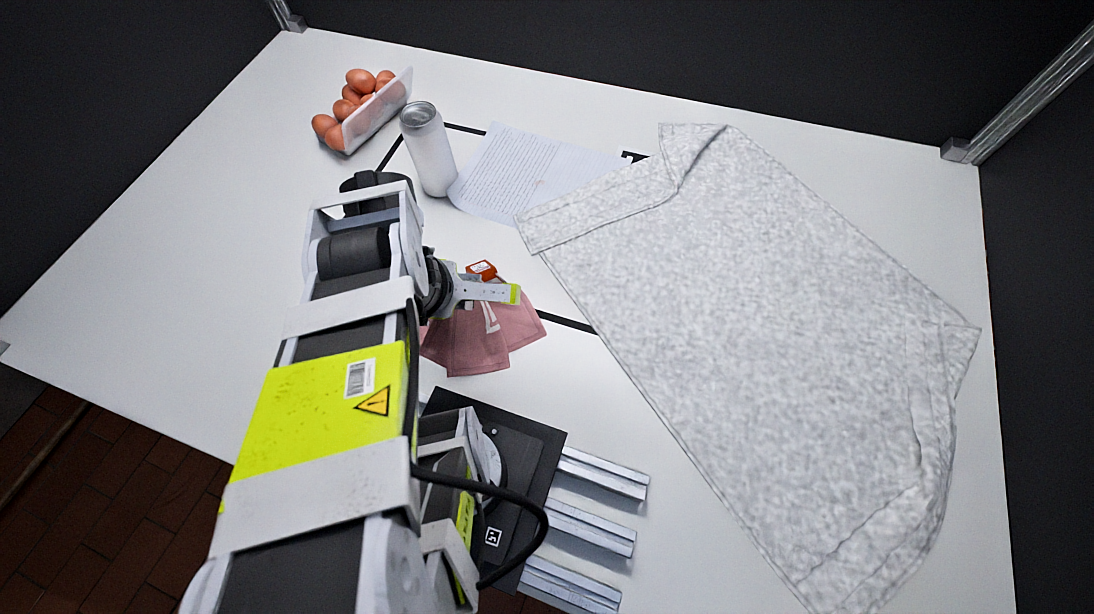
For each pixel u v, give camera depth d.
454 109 0.904
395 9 0.939
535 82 0.929
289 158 0.865
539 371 0.644
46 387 1.540
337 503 0.169
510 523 0.510
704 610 0.506
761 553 0.524
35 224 0.741
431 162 0.718
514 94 0.915
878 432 0.578
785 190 0.763
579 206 0.765
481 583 0.251
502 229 0.762
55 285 0.757
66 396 1.521
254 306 0.718
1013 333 0.602
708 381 0.620
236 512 0.173
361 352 0.230
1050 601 0.462
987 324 0.641
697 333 0.653
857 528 0.531
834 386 0.608
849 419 0.588
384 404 0.203
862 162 0.788
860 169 0.781
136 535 1.311
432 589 0.211
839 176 0.776
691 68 0.828
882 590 0.502
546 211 0.759
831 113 0.809
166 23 0.835
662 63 0.839
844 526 0.532
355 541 0.163
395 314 0.251
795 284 0.681
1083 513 0.456
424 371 0.653
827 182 0.772
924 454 0.547
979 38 0.645
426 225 0.774
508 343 0.665
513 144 0.850
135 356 0.688
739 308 0.668
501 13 0.865
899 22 0.662
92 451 1.431
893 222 0.728
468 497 0.324
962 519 0.533
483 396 0.631
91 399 0.660
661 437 0.594
